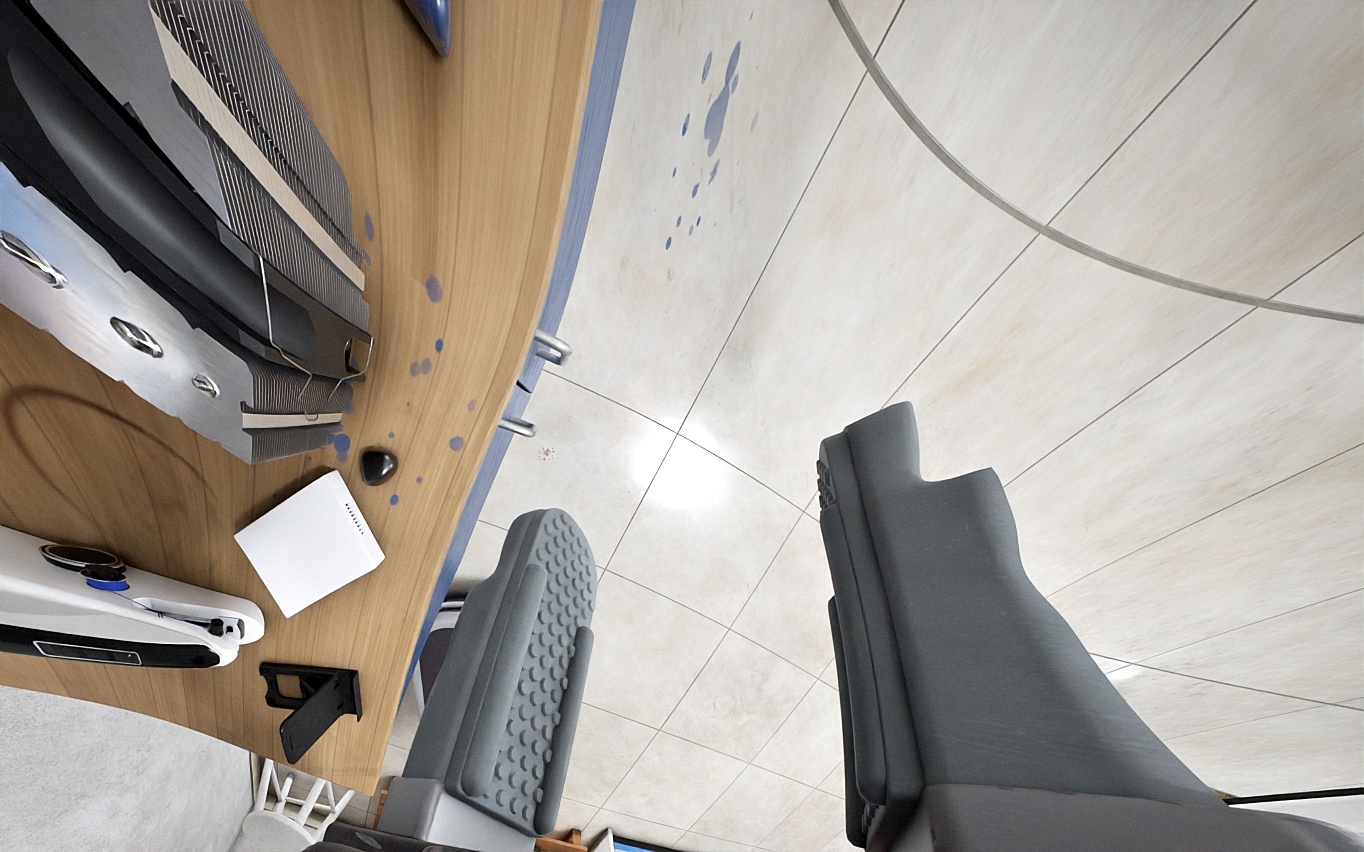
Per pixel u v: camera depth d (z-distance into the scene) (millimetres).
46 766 730
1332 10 845
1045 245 893
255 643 416
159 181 148
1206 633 1393
